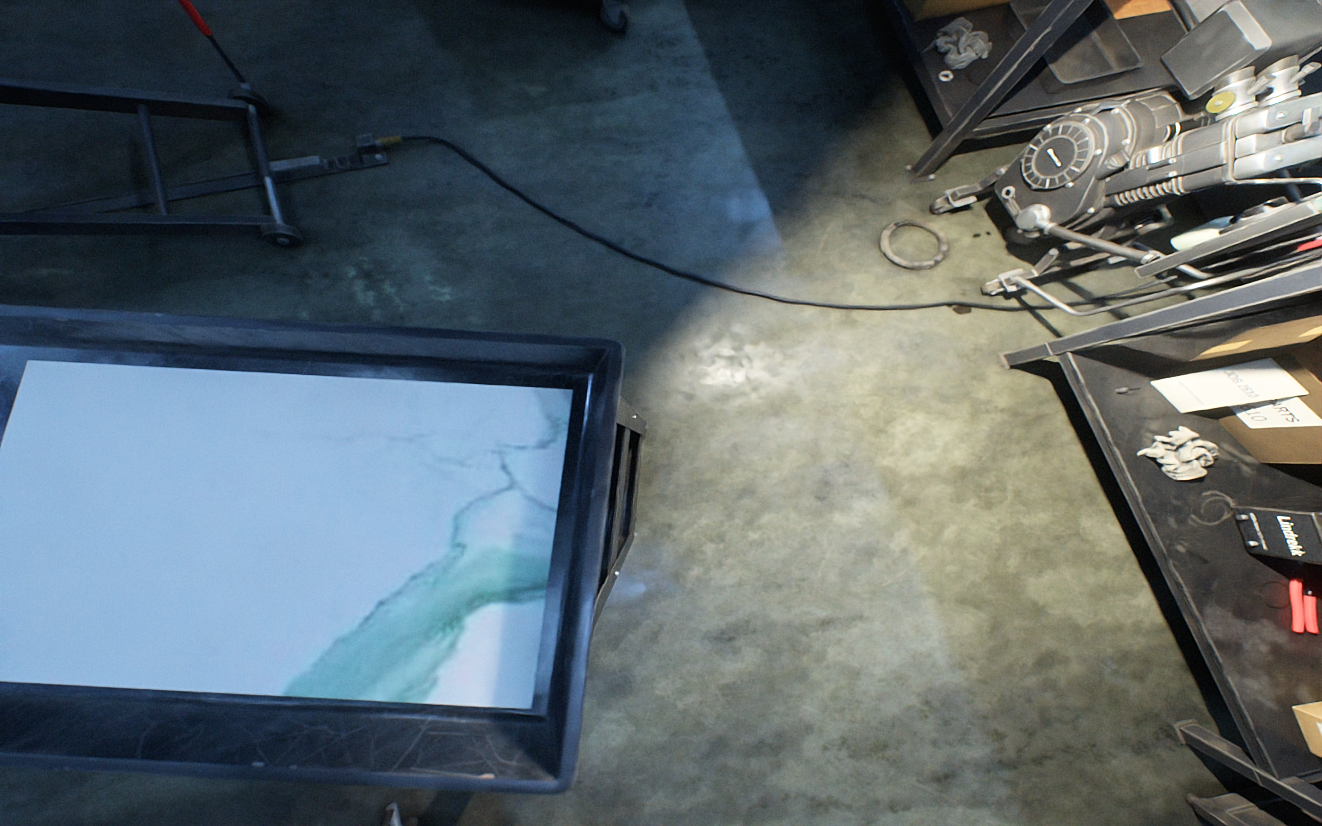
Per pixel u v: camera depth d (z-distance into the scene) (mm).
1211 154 811
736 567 1218
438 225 1355
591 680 1173
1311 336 910
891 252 1337
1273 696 998
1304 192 1181
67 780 1126
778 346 1311
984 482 1259
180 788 1126
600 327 1314
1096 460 1272
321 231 1348
